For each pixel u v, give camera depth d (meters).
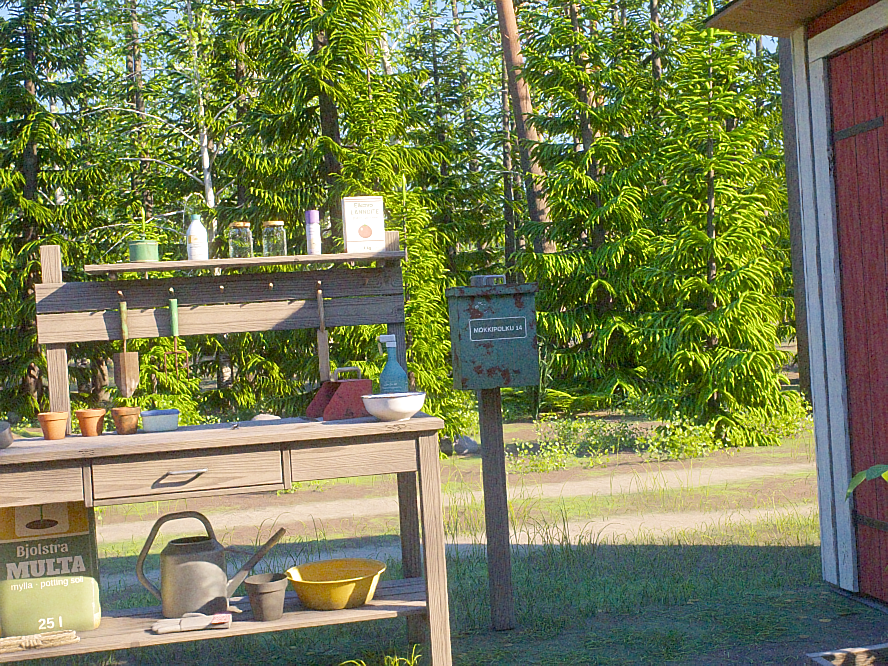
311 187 13.376
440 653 3.202
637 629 3.663
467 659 3.452
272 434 3.086
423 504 3.195
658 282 9.262
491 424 3.753
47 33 16.429
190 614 3.246
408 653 3.568
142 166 22.160
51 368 3.475
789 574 4.254
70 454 2.974
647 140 13.624
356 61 12.711
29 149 17.586
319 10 13.570
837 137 3.813
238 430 3.243
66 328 3.466
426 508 3.197
